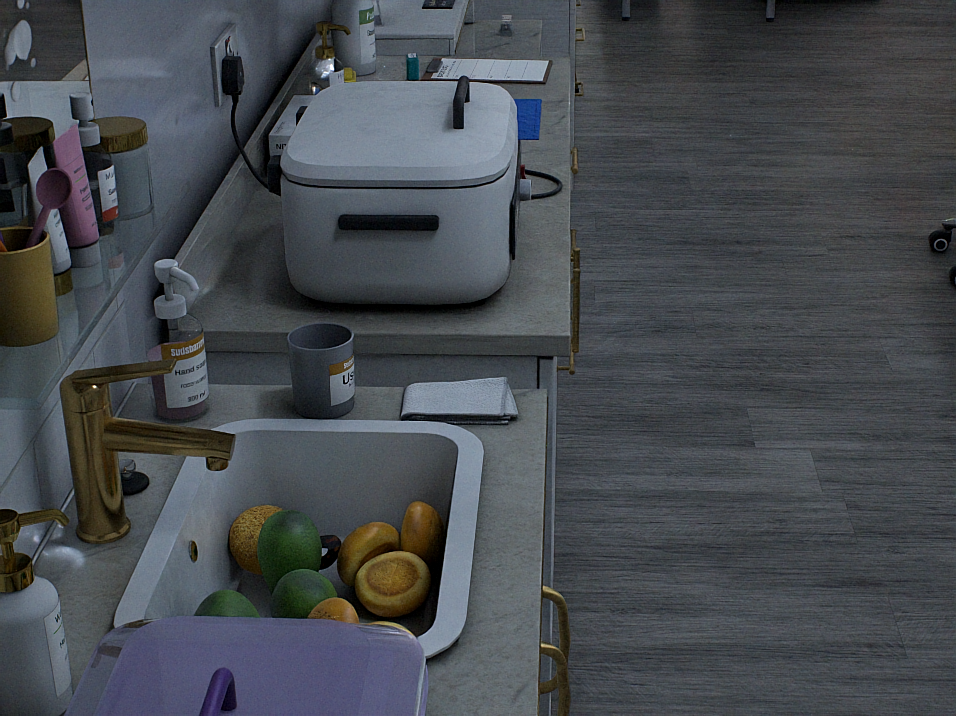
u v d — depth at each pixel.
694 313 4.023
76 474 1.422
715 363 3.749
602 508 3.138
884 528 3.055
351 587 1.574
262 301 1.941
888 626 2.754
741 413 3.510
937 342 3.846
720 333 3.908
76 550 1.436
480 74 2.903
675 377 3.682
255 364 1.883
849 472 3.259
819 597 2.840
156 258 1.877
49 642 1.184
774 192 4.878
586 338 3.889
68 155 1.319
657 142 5.362
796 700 2.567
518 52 3.551
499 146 1.882
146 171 1.475
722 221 4.644
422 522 1.561
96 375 1.388
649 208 4.753
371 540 1.536
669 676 2.631
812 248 4.436
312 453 1.630
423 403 1.675
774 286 4.183
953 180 4.972
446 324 1.871
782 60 6.369
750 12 7.174
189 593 1.448
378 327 1.865
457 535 1.432
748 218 4.665
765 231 4.564
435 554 1.575
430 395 1.694
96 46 1.620
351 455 1.628
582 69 6.261
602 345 3.850
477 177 1.819
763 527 3.064
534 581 1.383
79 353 1.554
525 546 1.436
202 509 1.522
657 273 4.275
